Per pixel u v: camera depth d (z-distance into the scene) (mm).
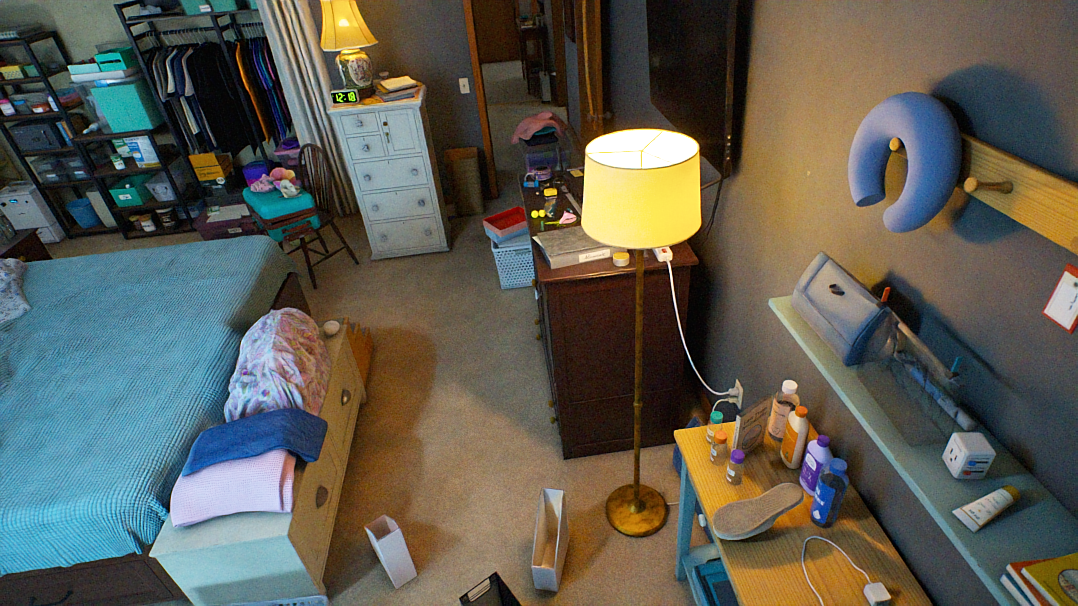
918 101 1079
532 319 3651
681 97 2367
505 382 3185
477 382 3201
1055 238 910
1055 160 913
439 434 2903
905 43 1204
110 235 5141
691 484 1804
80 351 2538
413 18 4324
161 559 1942
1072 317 857
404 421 2994
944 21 1095
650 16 2589
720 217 2366
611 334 2335
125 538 1967
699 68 2095
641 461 2675
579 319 2272
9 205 4853
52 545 1929
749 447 1701
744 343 2289
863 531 1486
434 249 4430
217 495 1967
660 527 2377
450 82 4610
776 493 1496
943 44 1105
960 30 1061
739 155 2101
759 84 1873
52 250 4972
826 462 1498
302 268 4402
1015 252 1008
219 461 1995
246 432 2096
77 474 1977
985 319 1092
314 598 1934
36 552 1941
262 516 1993
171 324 2697
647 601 2143
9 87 4793
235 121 4845
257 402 2217
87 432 2138
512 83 8546
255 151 4945
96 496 1897
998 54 990
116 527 1932
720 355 2586
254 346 2284
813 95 1570
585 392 2497
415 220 4291
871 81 1326
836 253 1561
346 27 3653
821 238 1625
